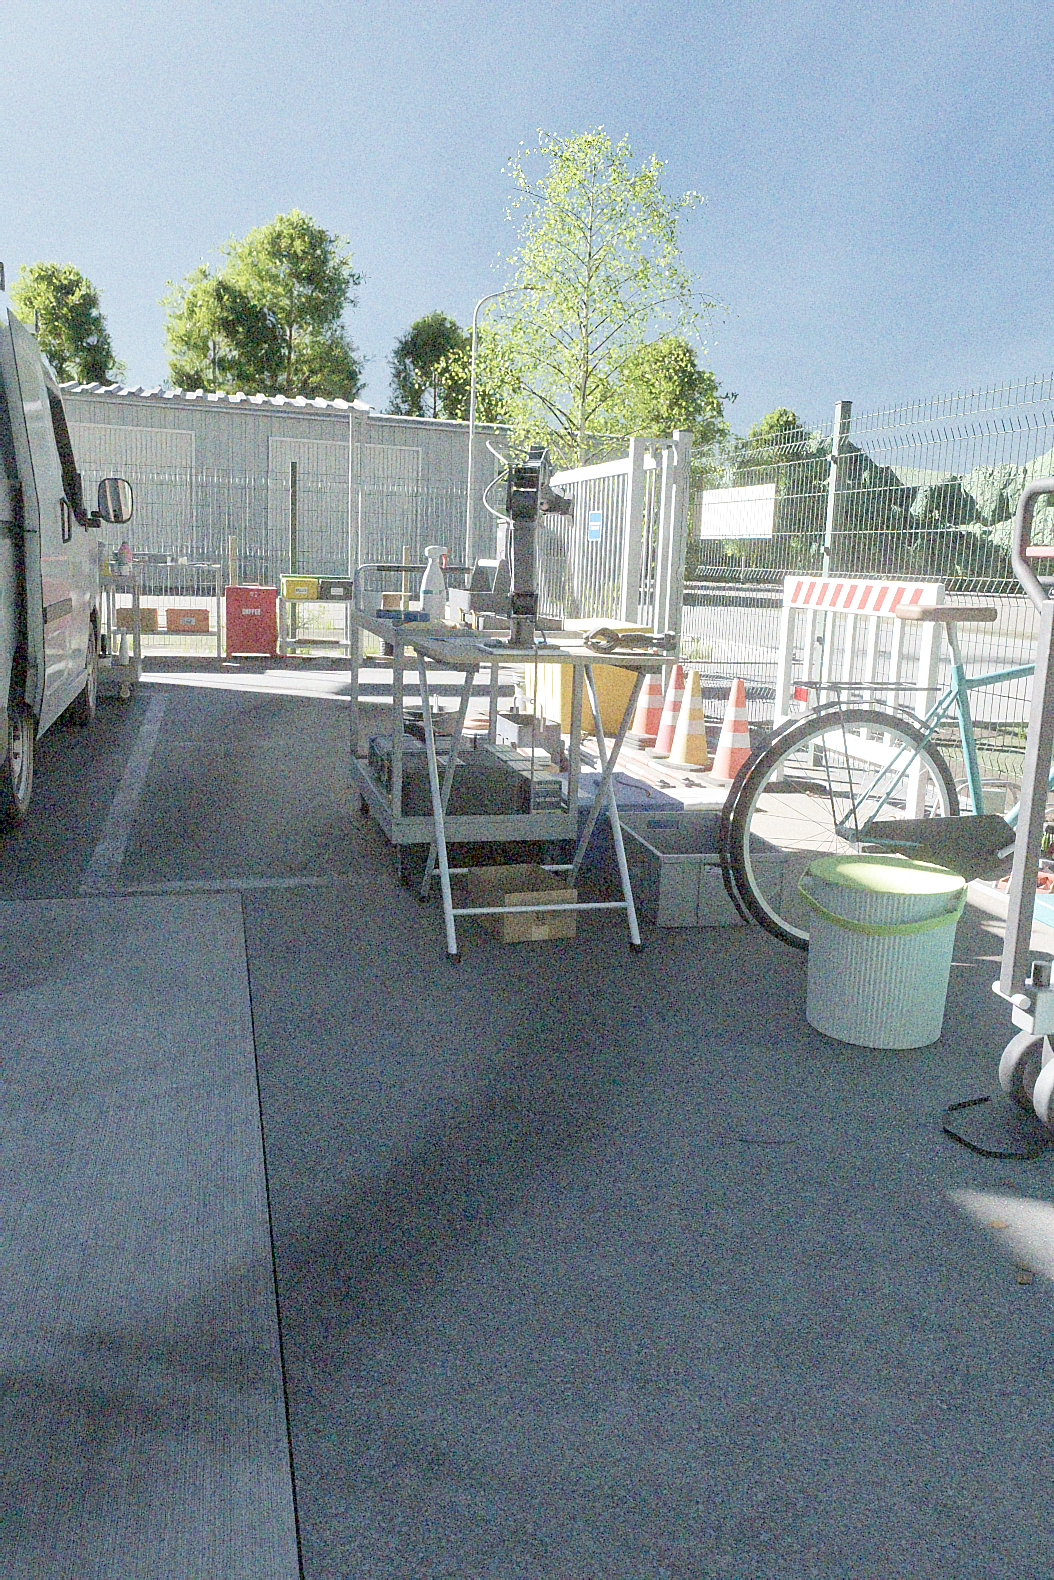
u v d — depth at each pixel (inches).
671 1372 62.63
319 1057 99.93
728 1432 58.45
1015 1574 50.75
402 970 121.45
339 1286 68.93
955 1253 74.52
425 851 170.30
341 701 336.14
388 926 135.57
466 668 118.43
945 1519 53.56
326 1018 108.30
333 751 252.14
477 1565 50.23
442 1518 52.61
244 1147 84.50
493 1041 104.51
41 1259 70.49
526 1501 53.73
